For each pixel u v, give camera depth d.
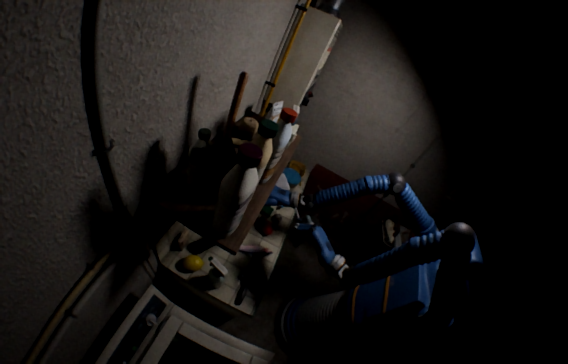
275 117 0.926
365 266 0.613
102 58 0.202
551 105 0.392
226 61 0.540
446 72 0.966
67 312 0.249
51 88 0.144
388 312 0.683
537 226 0.887
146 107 0.350
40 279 0.173
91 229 0.320
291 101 1.065
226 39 0.471
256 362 0.589
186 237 0.857
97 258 0.363
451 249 0.401
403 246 0.530
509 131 0.917
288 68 0.971
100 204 0.330
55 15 0.092
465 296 0.527
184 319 0.639
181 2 0.269
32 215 0.161
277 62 0.981
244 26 0.507
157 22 0.255
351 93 1.281
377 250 2.009
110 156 0.294
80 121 0.217
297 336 1.230
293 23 0.847
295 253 2.065
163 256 0.789
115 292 0.489
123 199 0.379
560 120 0.325
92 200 0.303
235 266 0.921
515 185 1.057
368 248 2.034
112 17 0.175
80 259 0.299
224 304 0.801
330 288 1.874
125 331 0.428
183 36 0.331
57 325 0.199
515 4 0.201
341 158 1.574
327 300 1.198
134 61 0.262
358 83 1.228
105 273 0.378
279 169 0.763
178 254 0.852
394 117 1.260
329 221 1.991
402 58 1.039
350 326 0.847
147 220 0.556
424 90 1.087
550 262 0.527
